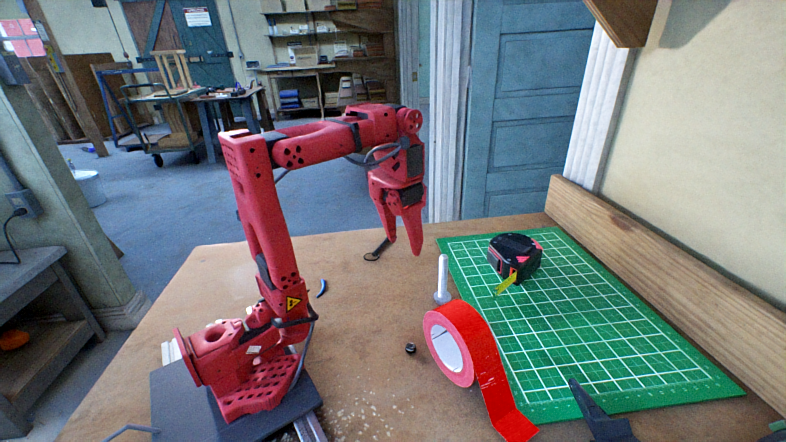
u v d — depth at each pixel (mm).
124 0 5689
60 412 1334
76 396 1394
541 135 1660
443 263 453
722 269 415
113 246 2283
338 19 2706
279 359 366
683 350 394
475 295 496
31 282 1334
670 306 436
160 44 6061
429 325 386
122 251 2405
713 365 375
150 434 344
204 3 5841
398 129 354
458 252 596
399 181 382
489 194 1794
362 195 3053
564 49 1480
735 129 385
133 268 2206
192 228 2660
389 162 377
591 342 411
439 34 1498
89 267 1552
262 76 6476
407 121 339
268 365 359
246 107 3987
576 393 345
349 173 3581
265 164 273
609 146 577
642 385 359
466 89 1560
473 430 331
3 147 1272
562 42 1466
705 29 407
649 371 373
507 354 402
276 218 291
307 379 360
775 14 340
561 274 528
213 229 2626
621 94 535
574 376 372
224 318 487
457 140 1672
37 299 1603
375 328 455
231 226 2655
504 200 1815
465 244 618
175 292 545
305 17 6092
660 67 471
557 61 1501
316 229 2539
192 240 2491
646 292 472
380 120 329
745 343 352
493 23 1400
